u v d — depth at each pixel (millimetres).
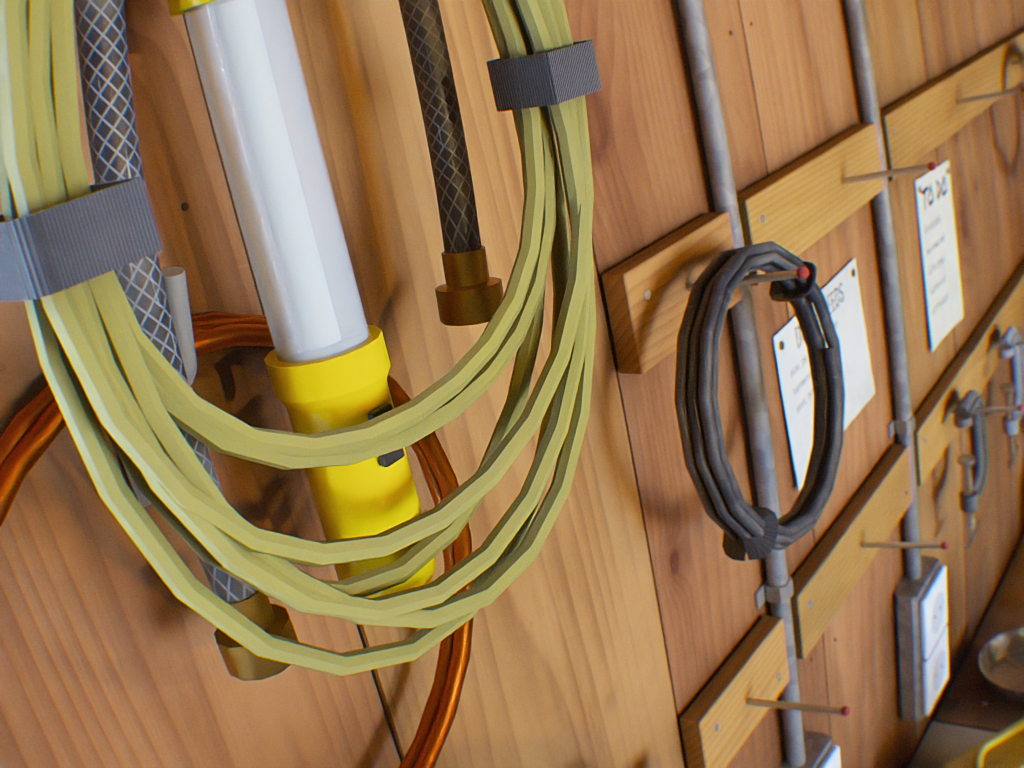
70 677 433
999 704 1382
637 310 713
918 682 1244
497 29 458
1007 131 1590
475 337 622
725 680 858
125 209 297
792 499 975
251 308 500
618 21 723
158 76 453
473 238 519
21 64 282
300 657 389
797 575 979
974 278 1437
